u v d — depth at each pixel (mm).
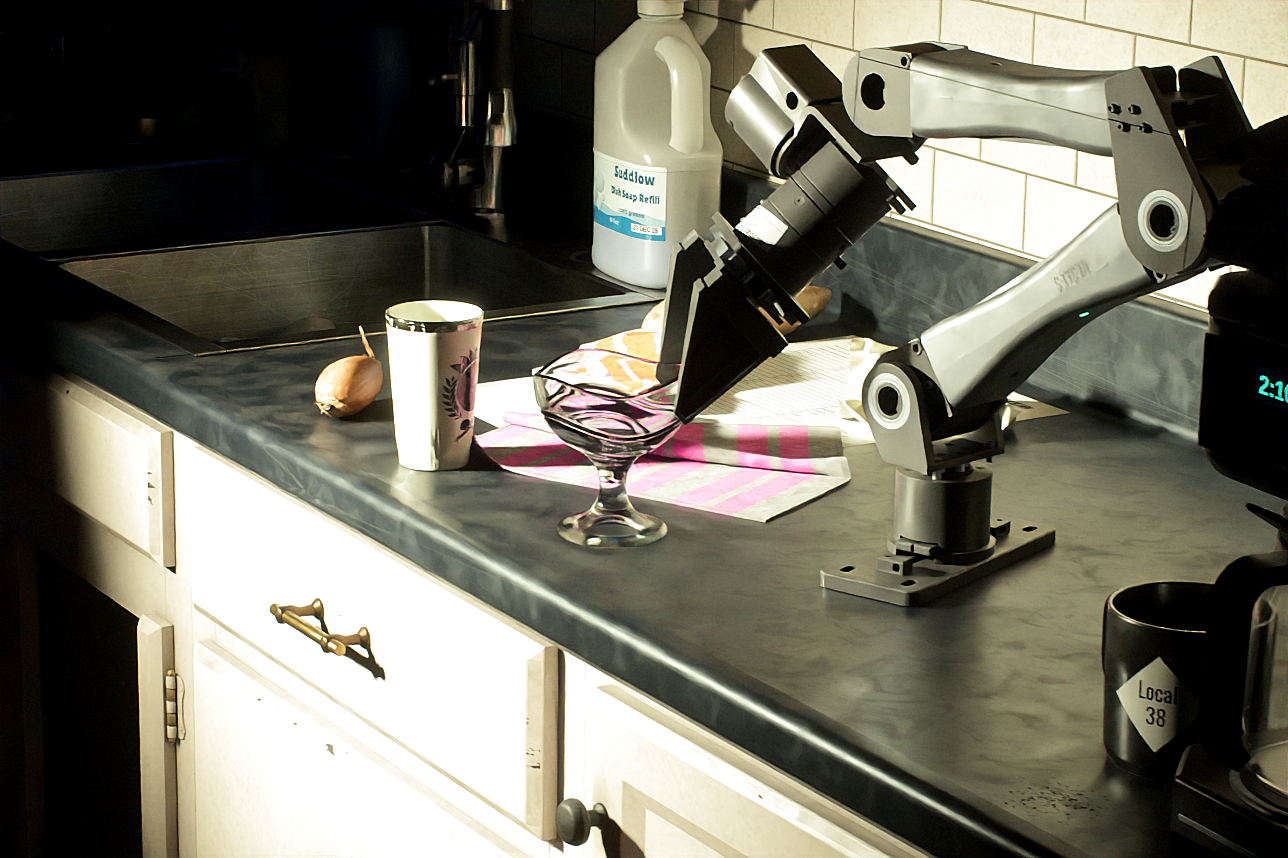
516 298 3145
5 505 3056
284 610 2421
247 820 2607
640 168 2940
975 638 2036
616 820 2095
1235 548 2232
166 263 3105
